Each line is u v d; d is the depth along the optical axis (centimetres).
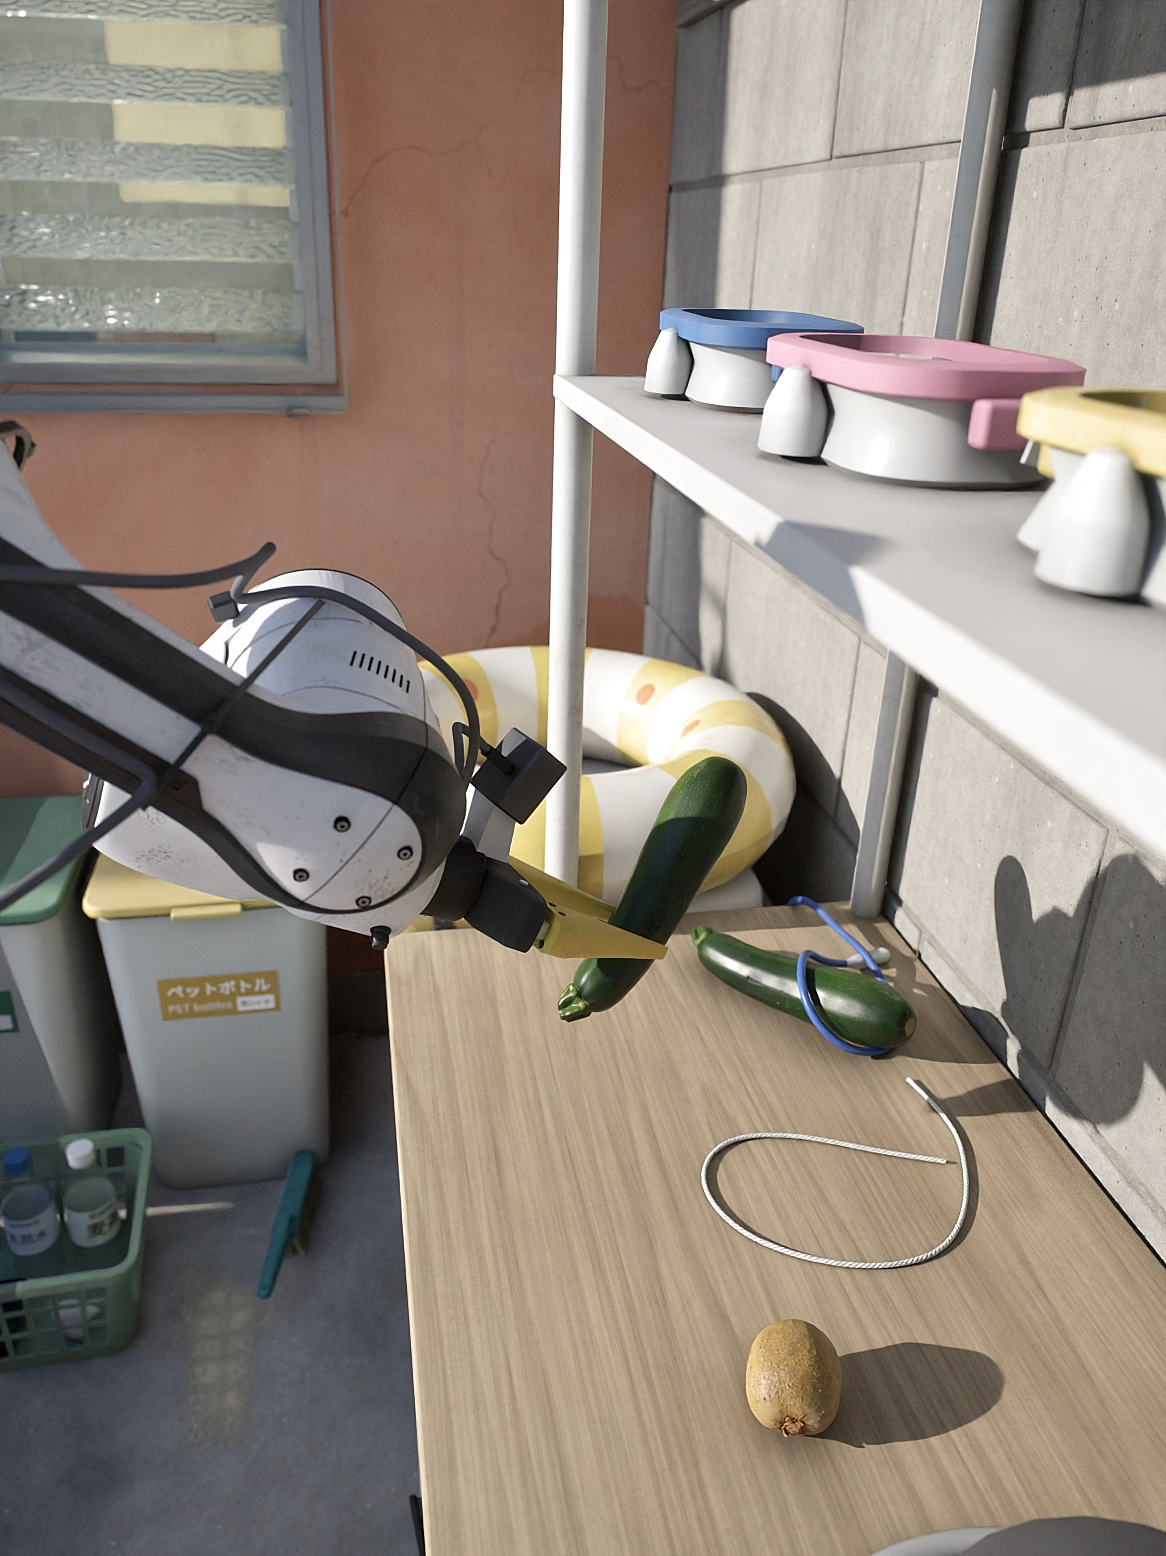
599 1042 87.6
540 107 156.5
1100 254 71.3
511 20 151.6
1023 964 84.0
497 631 186.2
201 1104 169.9
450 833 49.8
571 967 96.5
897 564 34.9
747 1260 69.1
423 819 47.5
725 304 142.0
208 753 44.2
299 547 175.0
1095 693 25.1
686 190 156.5
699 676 130.1
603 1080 83.6
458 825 50.5
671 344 69.0
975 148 79.6
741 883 114.2
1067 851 78.0
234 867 48.1
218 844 46.8
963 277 82.9
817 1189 74.5
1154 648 28.1
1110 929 73.9
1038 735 25.4
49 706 42.0
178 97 148.9
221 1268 163.7
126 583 41.4
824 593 36.6
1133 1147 72.5
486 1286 66.8
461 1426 58.7
